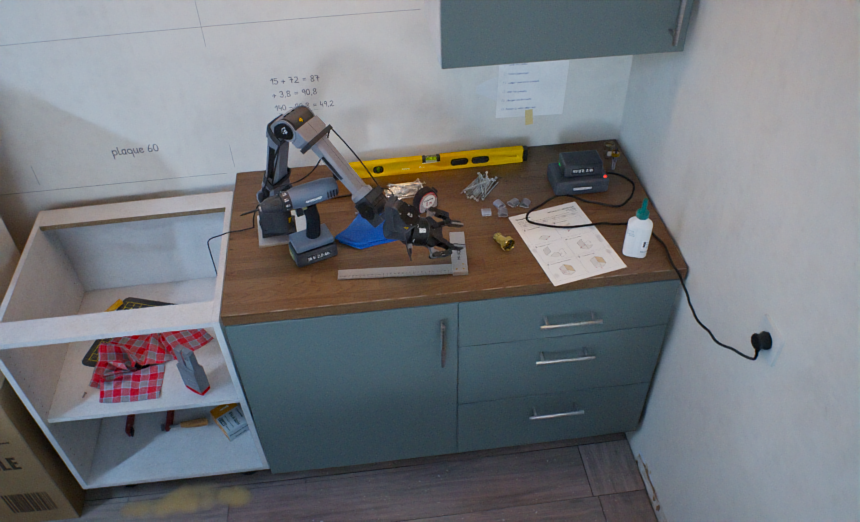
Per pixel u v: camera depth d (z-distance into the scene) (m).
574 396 2.282
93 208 2.266
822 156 1.333
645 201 1.875
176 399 2.161
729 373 1.792
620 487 2.475
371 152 2.332
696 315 1.951
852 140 1.243
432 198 2.130
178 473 2.364
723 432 1.854
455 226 1.959
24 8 1.888
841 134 1.271
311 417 2.192
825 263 1.358
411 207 1.799
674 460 2.201
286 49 2.062
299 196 1.857
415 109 2.245
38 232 2.204
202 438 2.460
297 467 2.365
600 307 2.013
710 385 1.905
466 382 2.166
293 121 1.759
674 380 2.145
